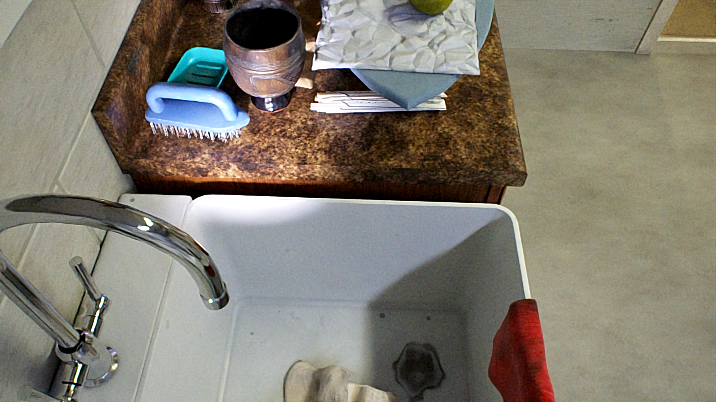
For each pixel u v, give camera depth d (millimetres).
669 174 2042
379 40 852
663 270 1797
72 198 414
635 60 2431
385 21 881
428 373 1015
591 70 2387
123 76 821
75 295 746
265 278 1037
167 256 798
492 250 924
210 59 980
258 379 1004
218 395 981
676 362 1613
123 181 885
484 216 876
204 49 975
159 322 737
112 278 775
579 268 1797
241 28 858
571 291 1747
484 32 872
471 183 871
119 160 854
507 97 942
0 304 595
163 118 852
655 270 1797
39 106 651
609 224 1903
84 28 752
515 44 2455
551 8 2305
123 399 676
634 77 2363
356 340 1051
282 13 844
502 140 883
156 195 864
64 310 719
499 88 955
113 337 723
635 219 1917
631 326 1679
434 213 874
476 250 947
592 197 1972
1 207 416
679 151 2111
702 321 1692
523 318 743
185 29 1043
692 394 1558
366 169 852
